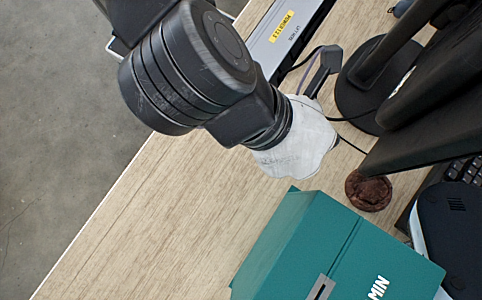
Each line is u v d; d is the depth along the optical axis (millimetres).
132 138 1534
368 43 576
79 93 1591
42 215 1467
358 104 551
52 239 1443
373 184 524
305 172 260
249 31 602
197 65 145
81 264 520
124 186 545
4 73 1626
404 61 566
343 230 281
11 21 1690
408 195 529
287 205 424
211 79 149
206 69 145
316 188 535
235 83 156
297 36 597
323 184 536
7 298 1394
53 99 1588
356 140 551
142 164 552
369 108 549
